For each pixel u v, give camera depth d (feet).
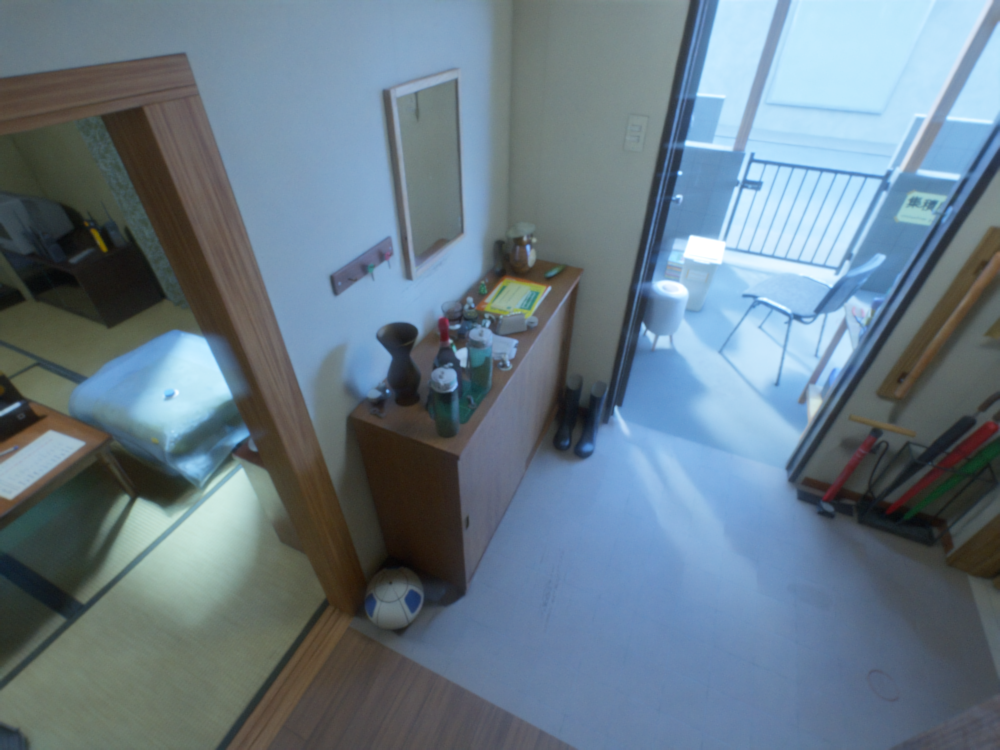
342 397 4.805
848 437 7.272
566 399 8.539
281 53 3.158
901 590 6.744
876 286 12.934
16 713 5.514
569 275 7.208
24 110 2.099
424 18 4.377
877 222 12.097
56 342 10.839
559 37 5.797
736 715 5.588
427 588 6.677
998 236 5.149
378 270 4.778
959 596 6.690
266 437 4.237
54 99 2.181
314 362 4.279
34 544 7.103
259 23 2.965
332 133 3.746
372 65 3.941
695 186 13.343
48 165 11.161
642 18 5.361
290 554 7.037
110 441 6.967
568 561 7.007
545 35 5.845
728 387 9.969
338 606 6.379
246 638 6.156
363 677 5.835
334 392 4.663
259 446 4.413
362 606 6.478
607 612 6.461
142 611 6.394
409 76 4.406
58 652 6.003
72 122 9.891
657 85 5.669
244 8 2.856
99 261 10.688
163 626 6.254
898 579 6.865
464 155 5.721
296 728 5.438
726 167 12.766
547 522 7.494
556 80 6.083
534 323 6.046
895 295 6.098
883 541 7.320
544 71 6.080
